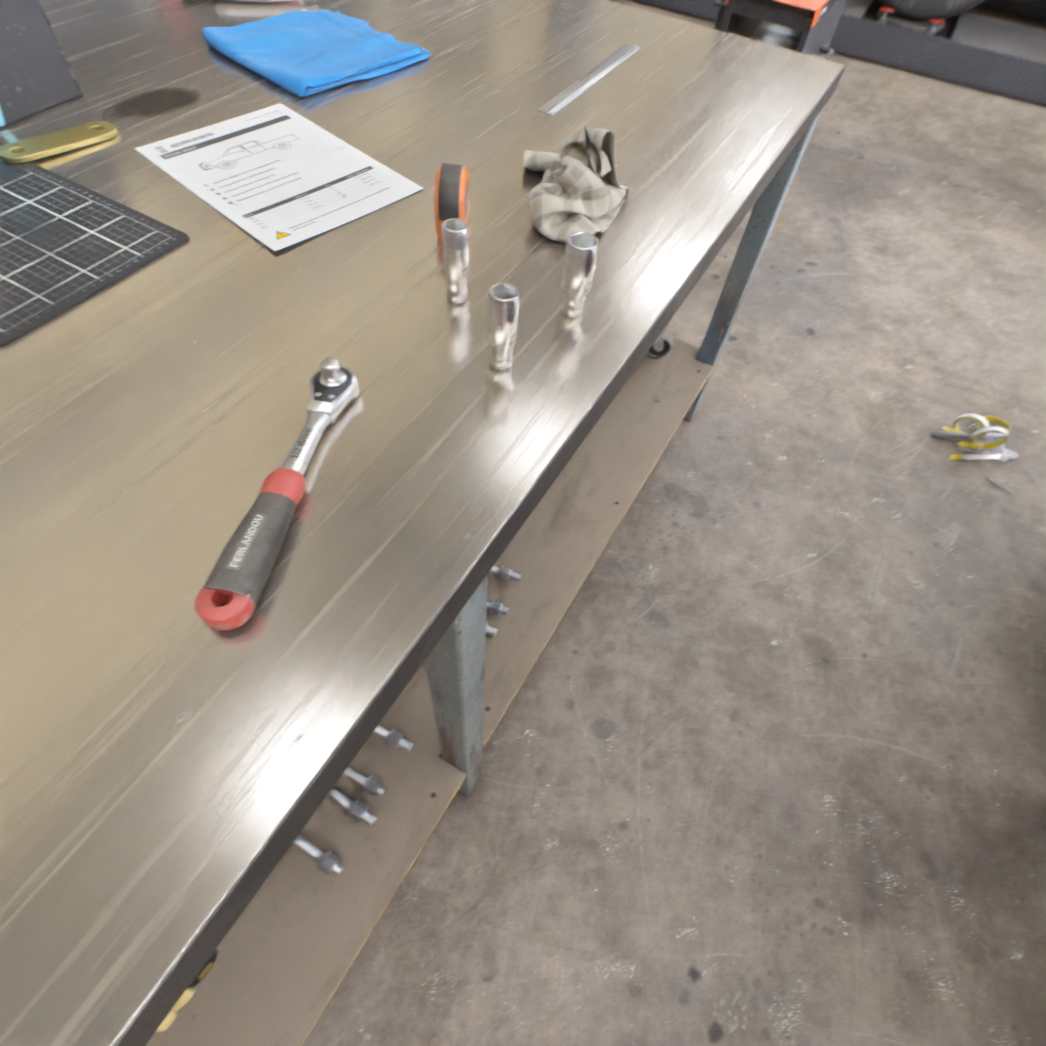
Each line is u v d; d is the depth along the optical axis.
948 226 2.476
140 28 0.968
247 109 0.838
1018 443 1.791
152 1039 0.778
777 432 1.753
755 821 1.163
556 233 0.697
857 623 1.418
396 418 0.534
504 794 1.161
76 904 0.323
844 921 1.079
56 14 0.977
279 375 0.554
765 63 1.057
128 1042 0.303
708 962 1.032
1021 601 1.481
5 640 0.401
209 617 0.396
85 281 0.606
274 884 0.881
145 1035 0.318
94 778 0.358
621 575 1.451
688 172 0.819
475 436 0.528
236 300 0.610
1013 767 1.252
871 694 1.322
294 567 0.445
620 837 1.132
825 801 1.191
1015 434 1.812
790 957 1.044
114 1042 0.294
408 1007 0.974
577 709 1.263
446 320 0.613
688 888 1.092
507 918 1.050
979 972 1.048
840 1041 0.984
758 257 1.336
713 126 0.903
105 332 0.571
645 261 0.694
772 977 1.026
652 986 1.009
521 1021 0.973
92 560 0.438
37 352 0.551
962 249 2.383
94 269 0.618
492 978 1.002
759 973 1.028
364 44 0.956
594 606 1.400
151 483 0.478
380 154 0.793
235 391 0.540
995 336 2.078
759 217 1.274
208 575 0.437
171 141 0.775
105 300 0.597
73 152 0.746
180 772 0.363
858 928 1.074
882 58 3.408
